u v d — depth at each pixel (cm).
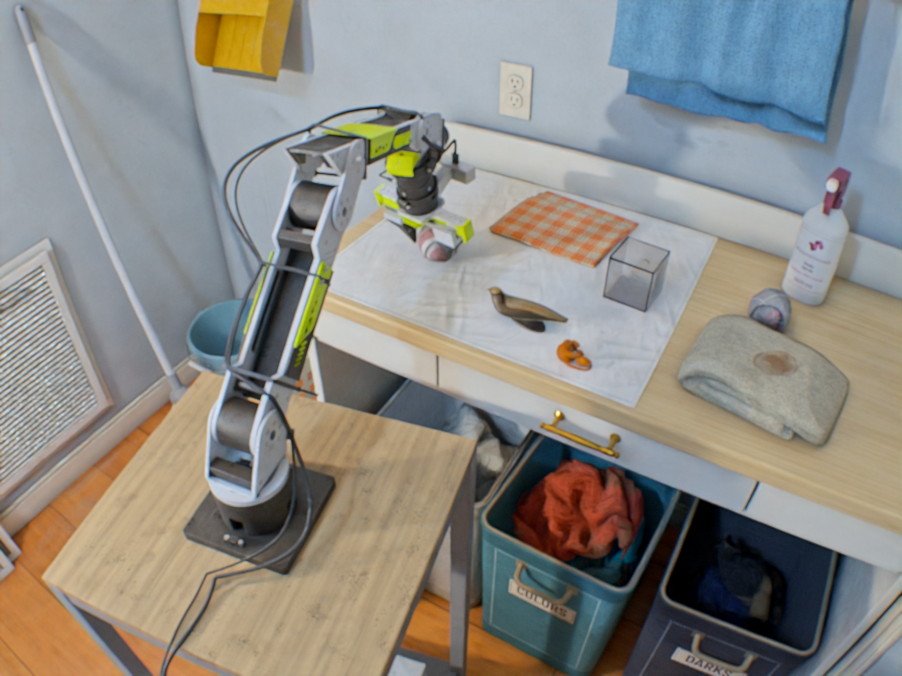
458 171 106.5
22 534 174.1
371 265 116.8
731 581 129.9
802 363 89.7
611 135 128.6
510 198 135.0
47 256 159.5
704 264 116.9
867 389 91.7
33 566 166.1
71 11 141.3
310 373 228.5
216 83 178.4
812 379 87.3
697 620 111.6
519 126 138.4
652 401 91.1
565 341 97.8
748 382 86.7
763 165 115.0
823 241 100.1
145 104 172.7
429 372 112.0
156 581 72.5
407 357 112.8
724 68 98.5
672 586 163.8
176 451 88.0
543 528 138.0
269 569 74.2
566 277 113.6
